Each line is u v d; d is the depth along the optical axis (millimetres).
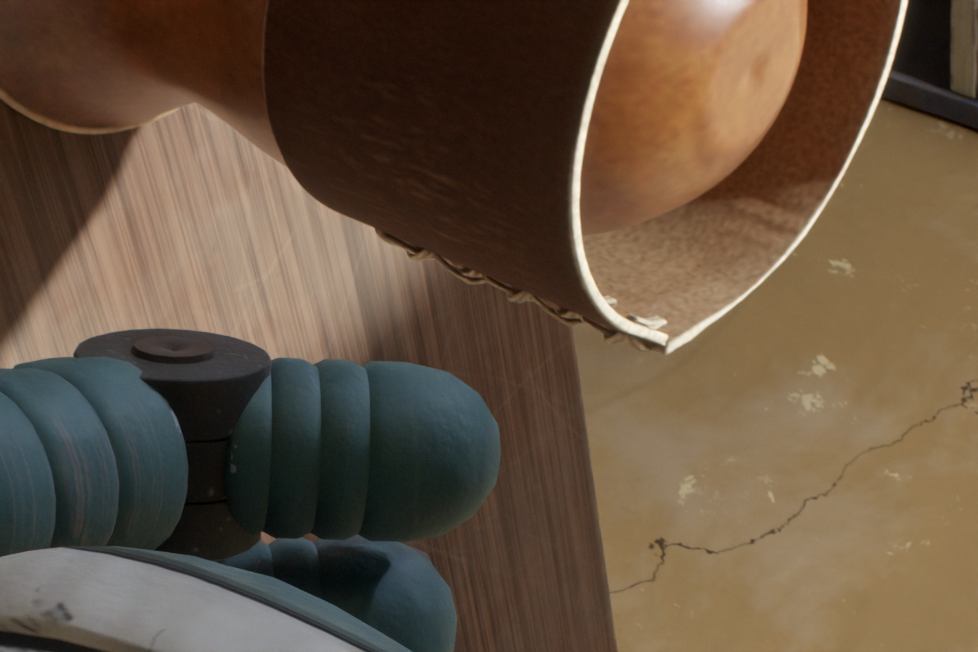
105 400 183
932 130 1868
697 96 400
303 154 423
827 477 1667
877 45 440
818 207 444
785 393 1722
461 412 191
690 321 430
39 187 492
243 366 190
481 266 419
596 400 1748
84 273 511
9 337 503
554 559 698
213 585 123
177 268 532
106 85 468
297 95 413
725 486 1677
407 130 400
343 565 203
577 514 697
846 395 1711
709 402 1728
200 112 517
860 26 441
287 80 413
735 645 1590
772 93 415
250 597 122
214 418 188
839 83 445
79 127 489
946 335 1731
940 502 1637
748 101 410
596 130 400
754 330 1766
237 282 548
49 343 512
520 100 383
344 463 189
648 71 395
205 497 190
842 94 445
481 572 673
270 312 561
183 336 197
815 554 1626
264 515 192
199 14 427
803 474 1672
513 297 438
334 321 579
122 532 184
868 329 1748
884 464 1666
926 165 1845
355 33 399
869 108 442
